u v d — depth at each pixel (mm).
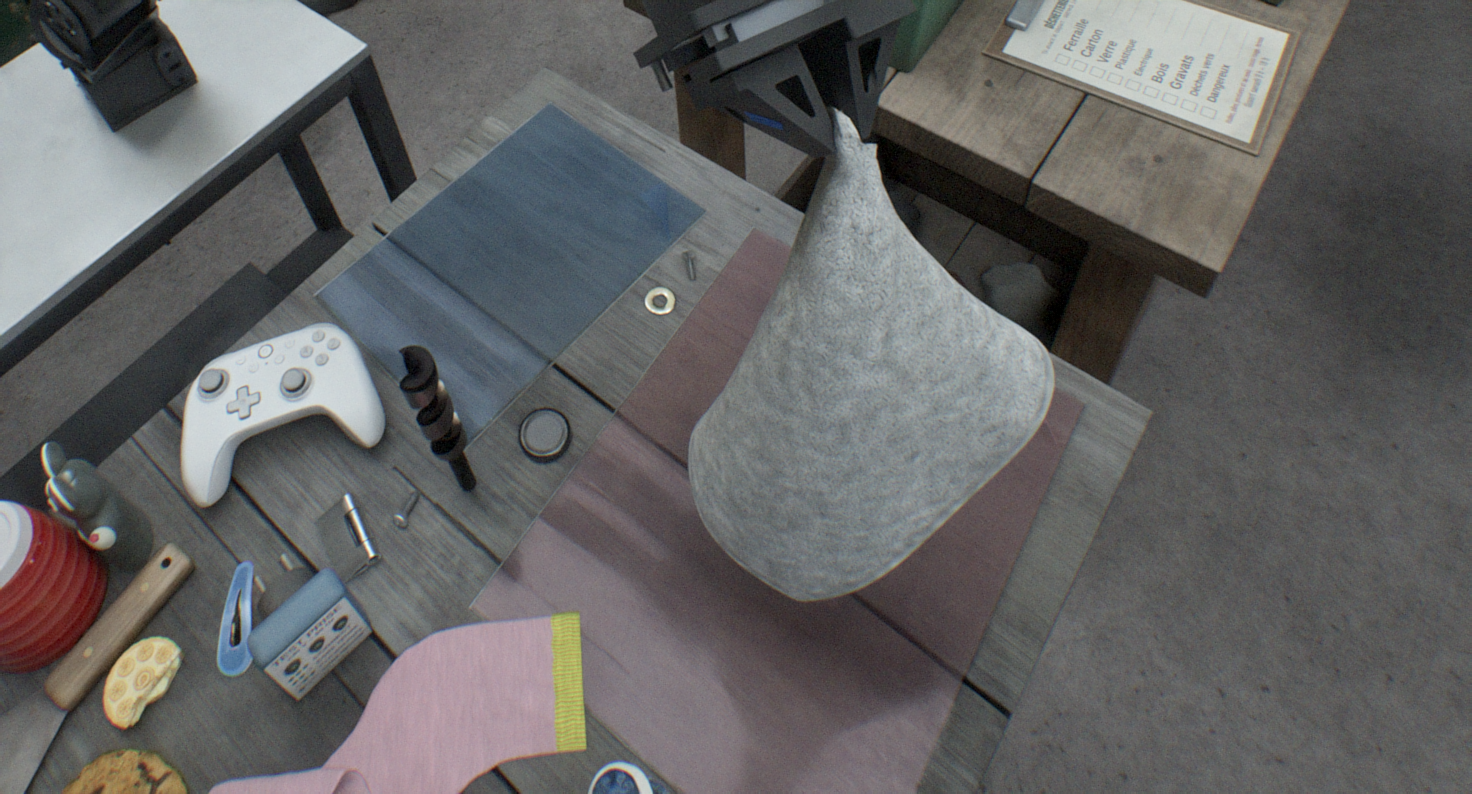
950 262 1524
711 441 559
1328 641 1284
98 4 943
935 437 490
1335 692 1247
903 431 481
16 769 644
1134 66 938
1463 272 1615
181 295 1820
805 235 439
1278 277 1638
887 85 959
